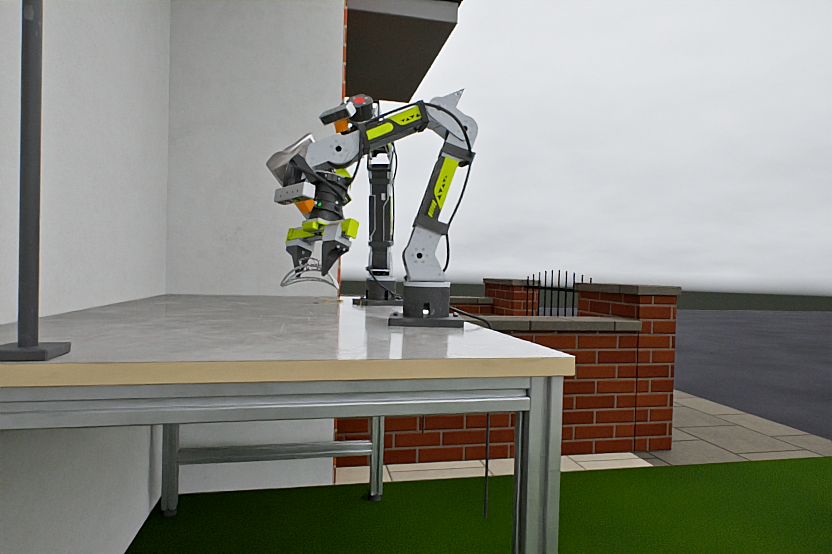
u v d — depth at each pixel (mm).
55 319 931
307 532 1756
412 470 2321
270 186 2064
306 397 606
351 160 1014
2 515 943
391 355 632
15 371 520
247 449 1896
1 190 917
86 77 1252
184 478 2023
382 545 1686
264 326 910
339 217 997
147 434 1805
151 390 558
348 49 3190
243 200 2043
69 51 1161
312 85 2088
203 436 2034
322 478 2135
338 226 926
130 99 1559
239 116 2033
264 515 1869
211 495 2020
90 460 1327
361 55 3273
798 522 1927
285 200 946
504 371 639
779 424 3250
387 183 1519
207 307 1300
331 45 2100
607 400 2603
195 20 1991
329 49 2099
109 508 1466
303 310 1288
